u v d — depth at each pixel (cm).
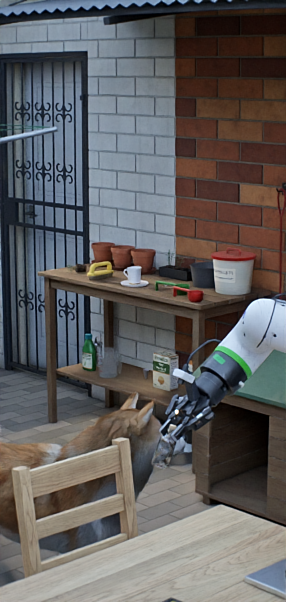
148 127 595.2
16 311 706.7
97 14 438.7
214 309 527.8
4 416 626.4
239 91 545.0
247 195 551.3
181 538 290.1
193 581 264.6
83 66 626.6
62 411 635.9
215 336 581.6
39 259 710.5
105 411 635.9
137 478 367.8
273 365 473.5
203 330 523.0
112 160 619.7
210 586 261.8
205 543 286.7
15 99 695.5
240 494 493.0
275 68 526.3
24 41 661.9
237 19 538.8
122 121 609.3
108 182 624.7
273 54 525.9
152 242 605.6
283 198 534.8
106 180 625.7
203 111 564.5
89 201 638.8
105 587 261.7
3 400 656.8
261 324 245.7
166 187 591.8
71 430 602.4
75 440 377.1
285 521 462.7
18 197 708.6
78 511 304.0
